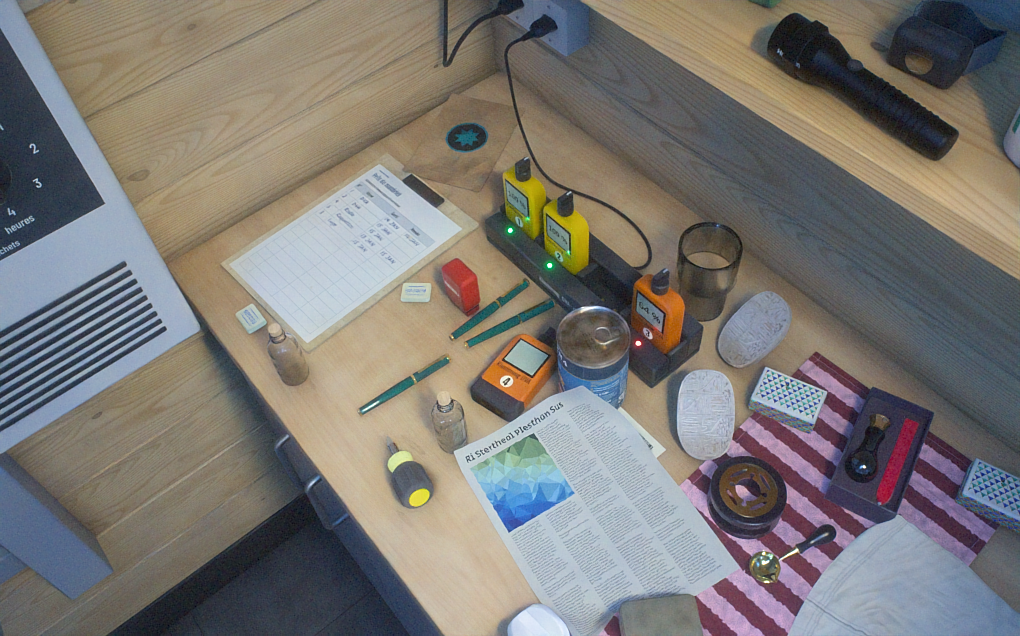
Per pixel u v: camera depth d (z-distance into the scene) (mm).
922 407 1032
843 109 722
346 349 1183
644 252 1252
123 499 1563
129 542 1645
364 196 1345
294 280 1254
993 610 930
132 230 1043
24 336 1030
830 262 1115
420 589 982
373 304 1223
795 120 728
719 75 771
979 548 968
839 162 715
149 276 1100
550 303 1193
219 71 1182
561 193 1330
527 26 1297
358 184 1362
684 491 1028
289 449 1627
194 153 1233
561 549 999
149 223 1253
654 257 1246
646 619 902
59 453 1400
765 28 791
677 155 1248
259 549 1945
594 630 920
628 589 963
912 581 949
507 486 1049
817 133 717
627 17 828
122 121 1133
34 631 1618
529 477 1054
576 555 994
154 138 1178
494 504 1037
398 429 1105
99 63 1069
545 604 959
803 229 1124
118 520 1588
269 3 1170
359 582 1933
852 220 1044
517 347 1135
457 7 1389
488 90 1482
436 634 1293
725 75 765
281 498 1888
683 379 1124
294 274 1261
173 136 1195
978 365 1010
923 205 670
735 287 1206
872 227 1025
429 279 1246
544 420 1096
